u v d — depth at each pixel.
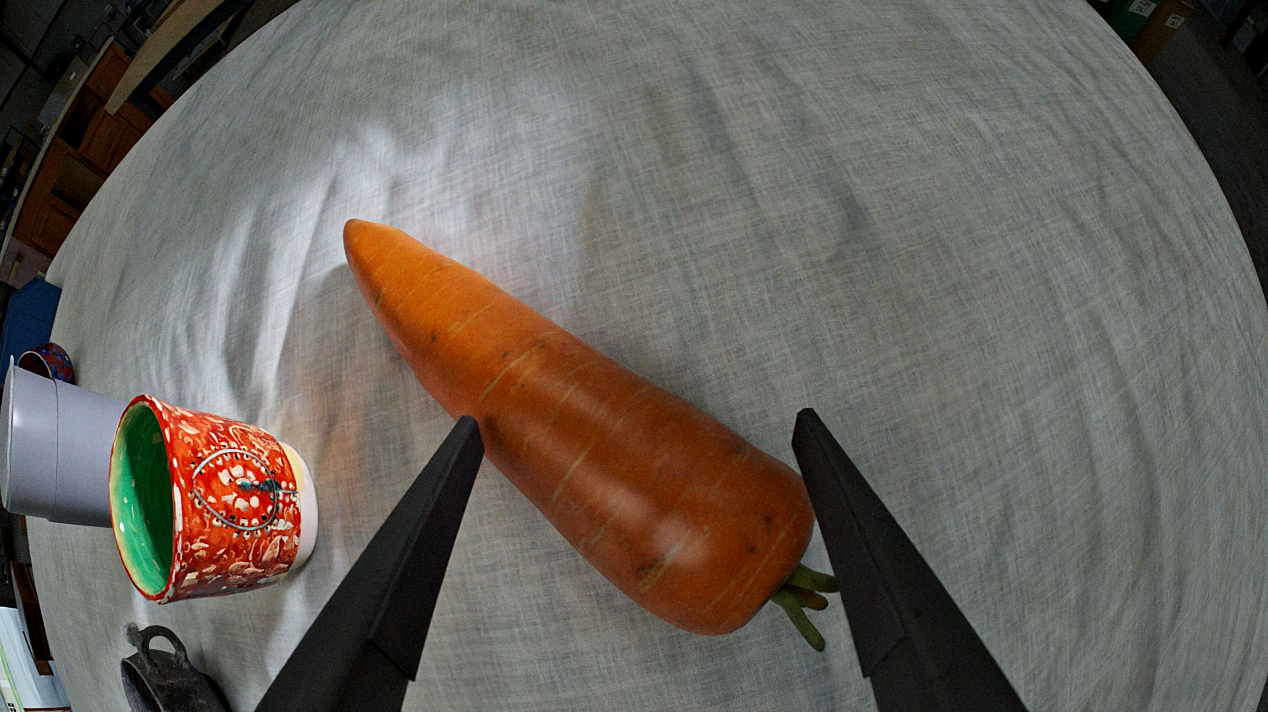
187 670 0.121
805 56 0.219
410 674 0.065
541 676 0.143
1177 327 0.139
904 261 0.176
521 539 0.162
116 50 1.091
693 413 0.128
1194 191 0.158
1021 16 0.223
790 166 0.197
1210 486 0.103
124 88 0.546
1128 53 0.207
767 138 0.203
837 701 0.125
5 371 0.192
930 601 0.058
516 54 0.245
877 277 0.176
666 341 0.179
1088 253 0.163
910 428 0.156
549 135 0.219
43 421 0.089
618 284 0.189
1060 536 0.128
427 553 0.083
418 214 0.215
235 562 0.114
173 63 0.633
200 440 0.116
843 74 0.212
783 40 0.224
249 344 0.208
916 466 0.151
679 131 0.210
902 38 0.219
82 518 0.107
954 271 0.172
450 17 0.273
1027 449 0.144
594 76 0.229
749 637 0.140
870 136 0.198
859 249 0.181
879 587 0.066
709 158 0.203
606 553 0.109
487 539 0.163
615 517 0.108
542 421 0.120
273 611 0.158
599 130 0.216
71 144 1.085
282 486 0.149
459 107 0.236
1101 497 0.127
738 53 0.224
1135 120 0.184
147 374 0.219
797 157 0.198
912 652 0.052
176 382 0.211
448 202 0.214
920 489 0.148
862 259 0.179
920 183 0.187
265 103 0.288
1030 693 0.104
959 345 0.162
